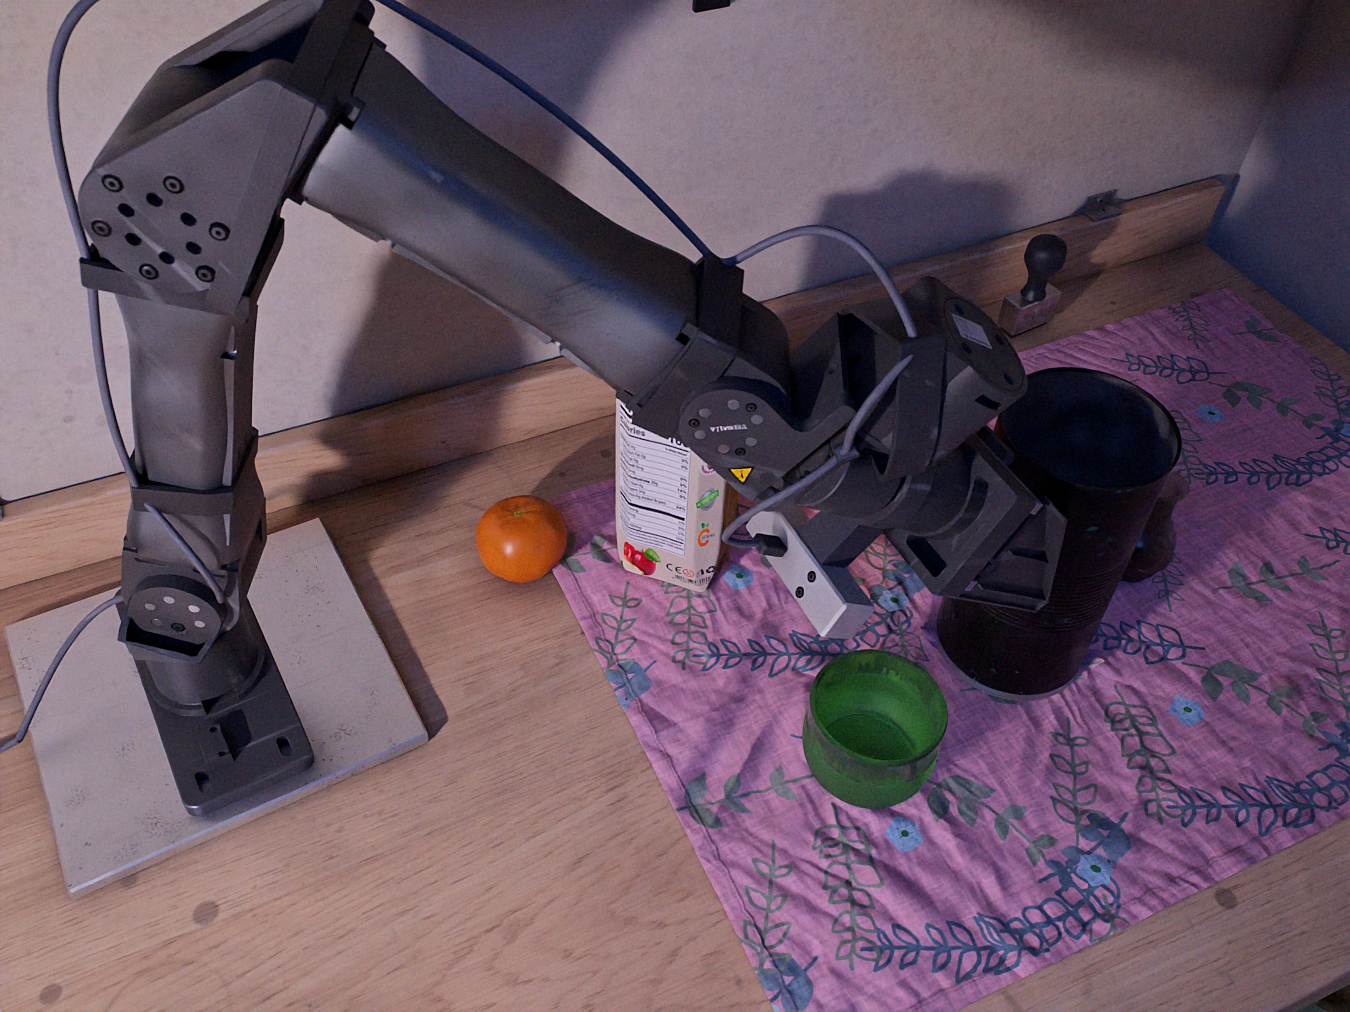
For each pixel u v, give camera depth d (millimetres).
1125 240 1133
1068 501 682
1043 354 1063
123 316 552
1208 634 859
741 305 577
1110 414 750
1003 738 794
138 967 678
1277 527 931
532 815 746
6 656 814
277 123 458
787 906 711
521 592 864
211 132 464
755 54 846
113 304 766
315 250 800
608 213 881
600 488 935
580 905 708
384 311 855
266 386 855
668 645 835
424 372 906
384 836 734
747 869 725
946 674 827
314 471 897
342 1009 665
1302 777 784
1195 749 794
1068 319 1100
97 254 538
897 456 576
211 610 681
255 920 697
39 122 678
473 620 845
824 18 851
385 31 724
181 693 753
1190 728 805
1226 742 798
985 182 1031
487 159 516
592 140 547
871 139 944
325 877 715
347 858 723
